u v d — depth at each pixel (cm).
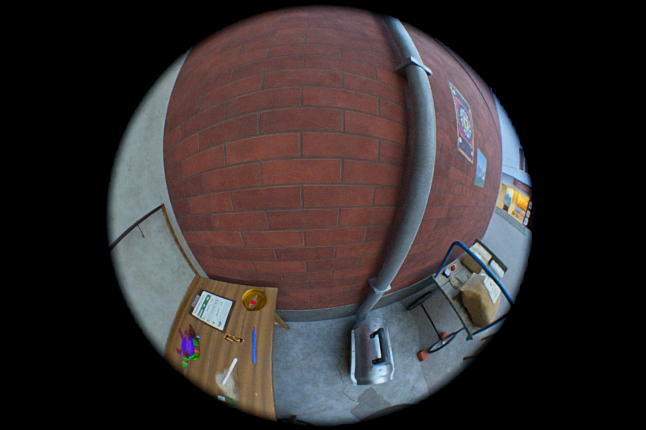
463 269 49.0
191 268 35.2
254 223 37.8
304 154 30.7
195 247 39.2
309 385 26.4
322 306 69.0
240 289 40.9
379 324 53.7
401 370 25.0
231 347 17.1
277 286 53.9
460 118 22.3
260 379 9.5
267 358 17.7
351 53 14.6
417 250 56.1
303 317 75.5
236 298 36.4
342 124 27.9
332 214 39.5
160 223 21.7
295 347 58.4
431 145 22.6
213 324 22.0
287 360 46.4
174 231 30.2
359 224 42.5
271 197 34.8
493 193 57.5
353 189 36.6
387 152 32.2
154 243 17.1
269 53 12.3
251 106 22.1
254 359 15.7
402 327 64.2
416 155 27.3
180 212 31.0
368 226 43.4
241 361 13.6
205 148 24.4
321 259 47.8
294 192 35.1
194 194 29.7
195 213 32.7
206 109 18.1
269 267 47.2
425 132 21.8
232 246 40.8
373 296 55.3
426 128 21.0
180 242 33.3
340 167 33.3
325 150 30.8
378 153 32.3
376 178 35.8
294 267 48.4
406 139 30.4
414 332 54.8
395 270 43.7
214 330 20.2
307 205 37.3
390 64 15.7
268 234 40.1
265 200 35.0
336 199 37.5
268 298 39.7
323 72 19.3
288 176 32.8
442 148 31.6
